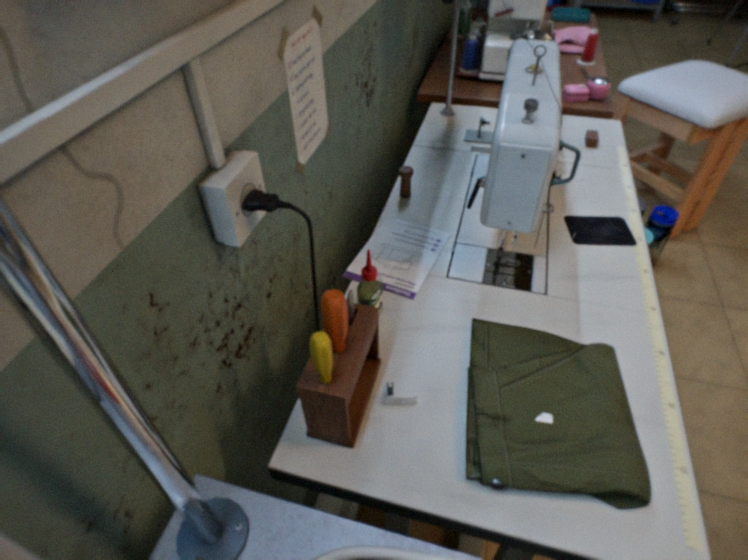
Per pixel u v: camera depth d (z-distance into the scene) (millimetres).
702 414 1504
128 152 434
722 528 1259
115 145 418
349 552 480
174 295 539
